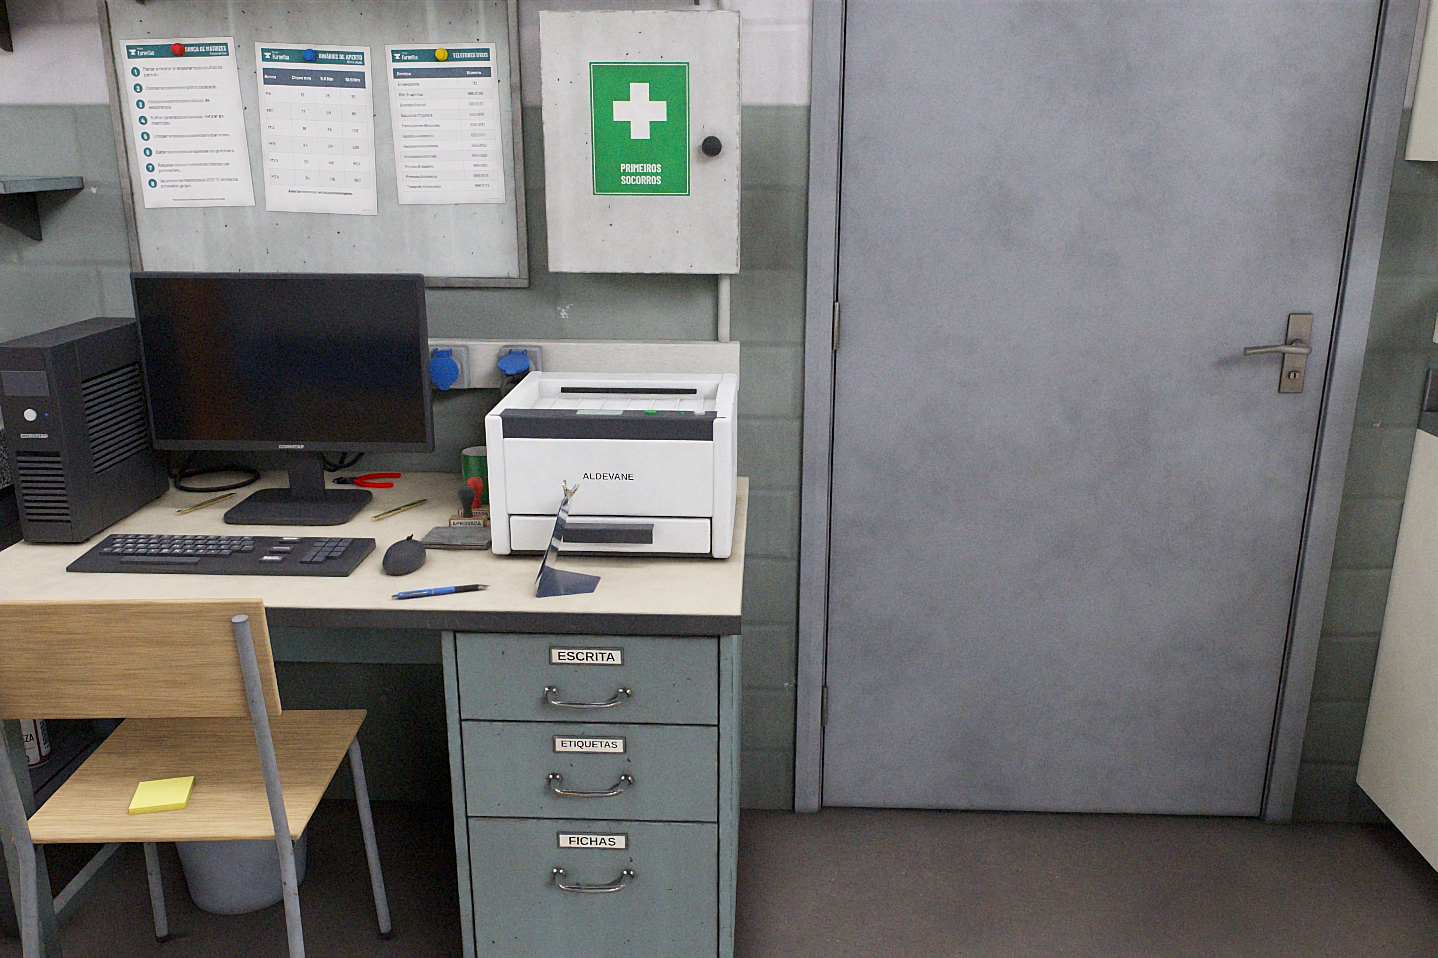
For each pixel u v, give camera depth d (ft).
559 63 6.592
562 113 6.667
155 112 7.152
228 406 6.771
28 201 7.289
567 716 5.796
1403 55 6.807
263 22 6.988
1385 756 7.770
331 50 7.013
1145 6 6.833
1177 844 7.999
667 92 6.612
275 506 6.885
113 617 5.034
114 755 6.169
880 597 7.922
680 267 6.885
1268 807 8.213
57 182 7.059
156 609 5.025
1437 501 7.209
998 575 7.847
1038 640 7.967
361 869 7.694
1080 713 8.107
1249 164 7.057
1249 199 7.113
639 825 5.953
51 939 6.392
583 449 5.990
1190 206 7.137
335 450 6.825
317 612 5.574
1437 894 7.482
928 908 7.328
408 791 8.462
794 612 7.969
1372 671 7.933
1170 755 8.171
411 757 8.384
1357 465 7.541
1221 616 7.870
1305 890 7.517
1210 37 6.867
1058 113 7.015
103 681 5.157
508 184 7.199
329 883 7.550
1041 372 7.455
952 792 8.315
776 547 7.843
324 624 5.590
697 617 5.509
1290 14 6.816
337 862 7.767
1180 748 8.153
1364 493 7.591
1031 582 7.852
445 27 6.958
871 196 7.190
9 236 7.448
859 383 7.518
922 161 7.121
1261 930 7.137
